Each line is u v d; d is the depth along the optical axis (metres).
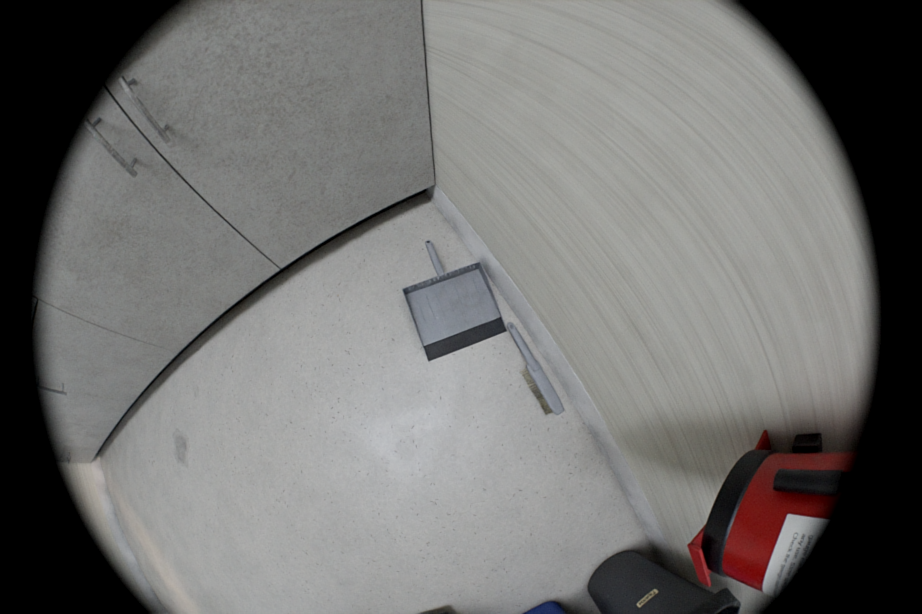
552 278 0.513
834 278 0.055
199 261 0.470
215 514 0.545
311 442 0.662
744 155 0.100
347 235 0.861
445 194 0.782
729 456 0.221
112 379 0.396
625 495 0.606
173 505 0.517
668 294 0.266
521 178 0.419
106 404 0.403
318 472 0.635
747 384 0.181
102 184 0.134
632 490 0.568
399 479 0.639
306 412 0.688
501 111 0.346
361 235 0.860
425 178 0.748
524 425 0.685
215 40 0.131
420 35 0.329
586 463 0.646
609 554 0.542
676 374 0.301
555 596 0.503
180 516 0.507
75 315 0.184
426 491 0.630
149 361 0.525
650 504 0.498
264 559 0.514
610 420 0.555
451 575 0.544
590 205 0.317
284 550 0.538
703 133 0.125
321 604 0.474
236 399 0.688
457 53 0.316
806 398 0.097
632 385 0.420
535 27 0.181
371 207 0.733
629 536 0.557
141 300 0.380
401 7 0.254
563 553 0.558
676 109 0.133
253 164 0.393
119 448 0.539
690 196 0.176
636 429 0.459
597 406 0.590
